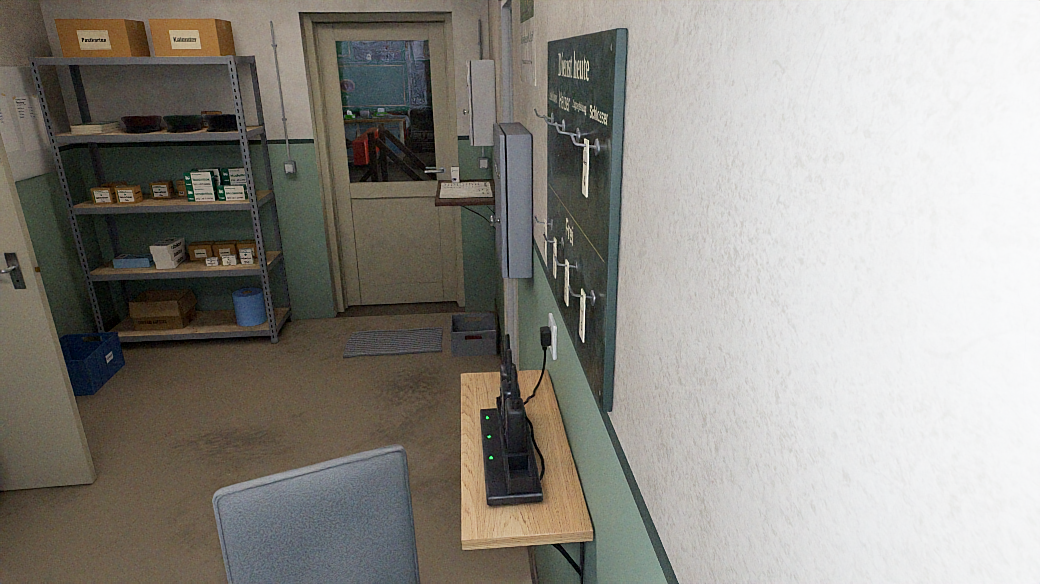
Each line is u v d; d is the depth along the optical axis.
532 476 1.138
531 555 2.326
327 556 1.537
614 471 0.922
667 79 0.614
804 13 0.368
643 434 0.755
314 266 4.617
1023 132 0.228
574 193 1.073
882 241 0.307
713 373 0.528
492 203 3.594
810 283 0.373
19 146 3.669
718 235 0.505
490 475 1.192
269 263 4.262
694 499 0.587
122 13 3.981
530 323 2.120
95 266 4.380
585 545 1.203
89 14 3.967
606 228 0.838
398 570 1.626
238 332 4.292
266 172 4.364
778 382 0.417
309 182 4.417
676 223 0.605
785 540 0.417
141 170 4.297
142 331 4.305
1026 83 0.226
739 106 0.458
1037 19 0.221
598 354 0.926
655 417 0.702
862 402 0.328
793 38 0.381
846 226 0.335
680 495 0.627
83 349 4.006
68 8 3.947
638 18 0.704
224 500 1.410
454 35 4.185
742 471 0.479
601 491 1.025
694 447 0.581
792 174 0.388
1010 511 0.240
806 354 0.380
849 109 0.329
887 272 0.304
